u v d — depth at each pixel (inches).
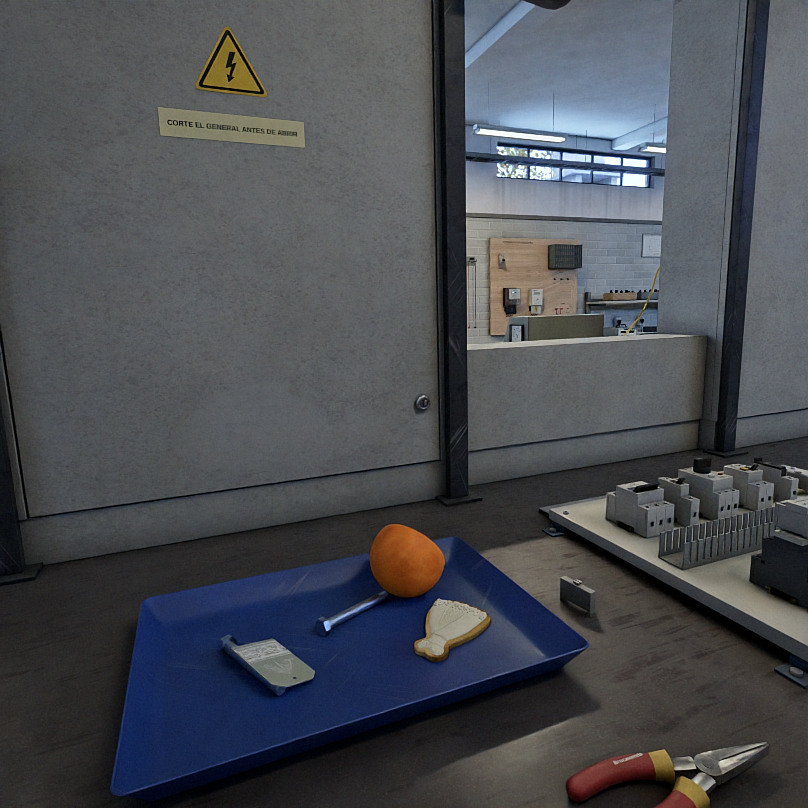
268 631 25.18
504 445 45.82
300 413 37.29
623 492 32.87
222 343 34.75
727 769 16.50
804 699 20.14
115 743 19.00
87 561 33.37
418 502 41.87
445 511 39.83
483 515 38.84
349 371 38.17
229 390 35.32
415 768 17.56
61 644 24.90
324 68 34.68
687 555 27.60
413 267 38.84
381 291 38.21
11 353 30.64
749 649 23.08
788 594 24.58
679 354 51.77
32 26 28.95
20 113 29.27
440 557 26.95
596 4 182.61
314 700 20.60
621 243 217.73
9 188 29.55
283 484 37.80
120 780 16.10
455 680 21.48
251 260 34.69
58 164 30.21
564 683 21.30
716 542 28.28
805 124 51.38
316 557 32.93
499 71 231.27
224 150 33.20
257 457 36.62
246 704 20.51
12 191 29.62
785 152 50.94
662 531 31.85
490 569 28.38
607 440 50.28
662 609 26.26
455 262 39.02
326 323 37.07
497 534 35.50
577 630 24.75
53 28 29.29
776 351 54.45
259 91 33.44
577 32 200.69
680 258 54.98
